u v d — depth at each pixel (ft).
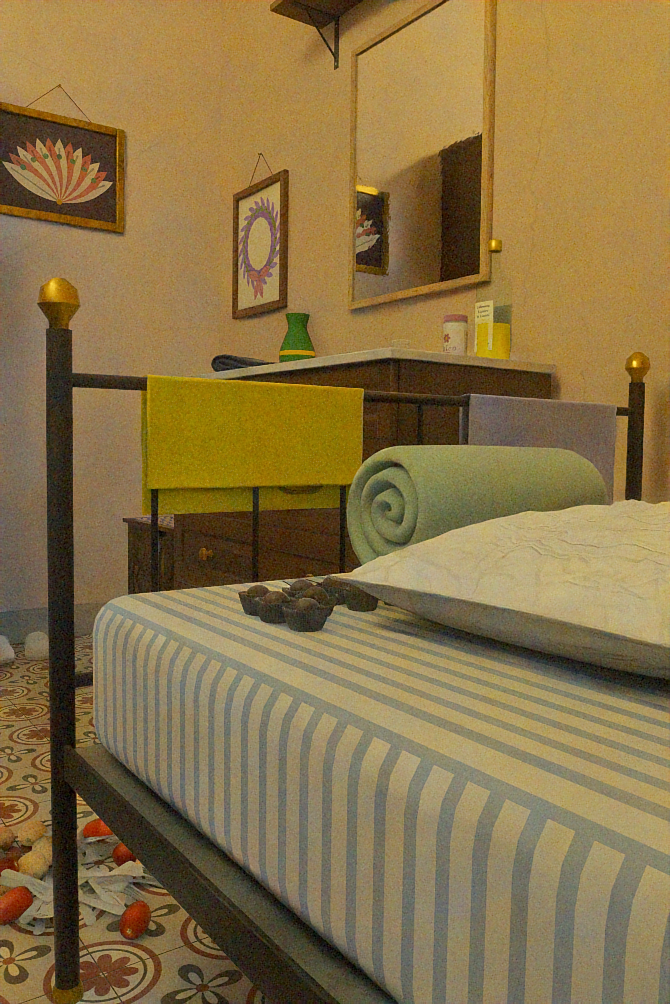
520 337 6.722
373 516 3.782
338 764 1.876
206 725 2.416
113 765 3.208
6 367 9.470
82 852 4.717
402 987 1.706
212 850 2.544
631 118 5.812
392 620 2.852
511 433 4.788
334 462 4.084
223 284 10.878
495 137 6.879
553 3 6.338
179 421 3.594
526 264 6.647
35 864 4.375
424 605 2.500
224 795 2.335
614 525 2.452
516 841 1.446
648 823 1.334
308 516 6.309
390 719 1.852
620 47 5.864
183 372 10.749
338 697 2.014
